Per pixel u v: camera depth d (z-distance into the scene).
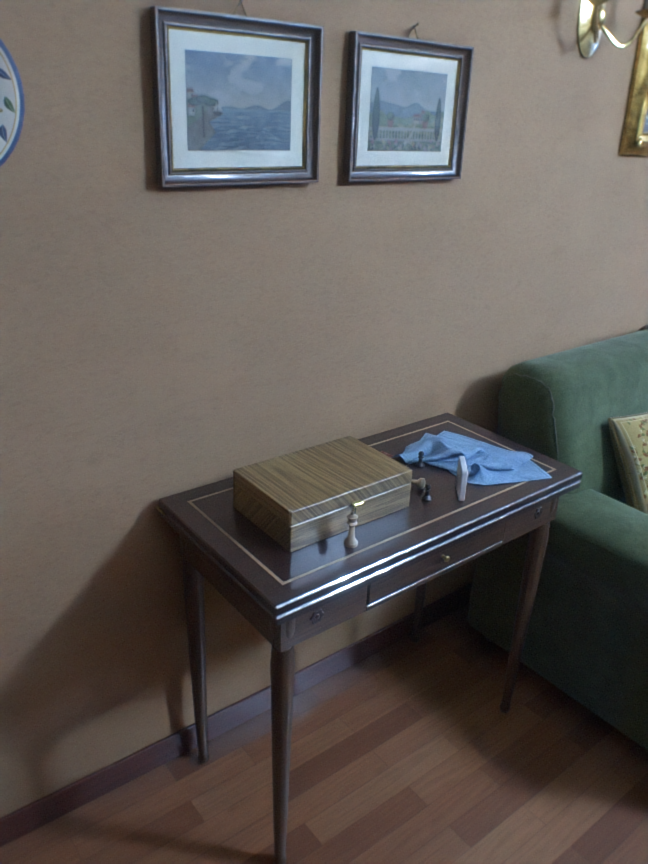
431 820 1.615
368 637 2.079
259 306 1.451
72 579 1.402
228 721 1.824
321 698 1.956
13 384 1.197
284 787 1.392
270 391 1.546
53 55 1.058
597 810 1.646
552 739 1.843
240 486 1.380
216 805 1.633
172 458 1.450
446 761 1.771
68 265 1.185
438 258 1.722
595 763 1.773
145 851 1.519
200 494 1.469
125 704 1.602
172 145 1.210
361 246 1.561
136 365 1.328
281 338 1.514
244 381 1.494
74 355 1.246
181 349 1.375
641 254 2.298
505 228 1.836
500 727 1.877
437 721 1.892
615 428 1.866
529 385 1.835
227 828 1.580
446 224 1.699
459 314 1.842
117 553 1.447
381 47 1.396
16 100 1.030
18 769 1.479
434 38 1.485
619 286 2.281
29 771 1.499
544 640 1.925
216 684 1.763
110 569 1.450
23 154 1.082
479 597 2.093
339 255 1.533
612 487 1.953
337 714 1.904
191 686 1.712
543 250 1.967
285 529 1.277
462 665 2.093
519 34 1.630
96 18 1.076
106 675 1.539
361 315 1.632
